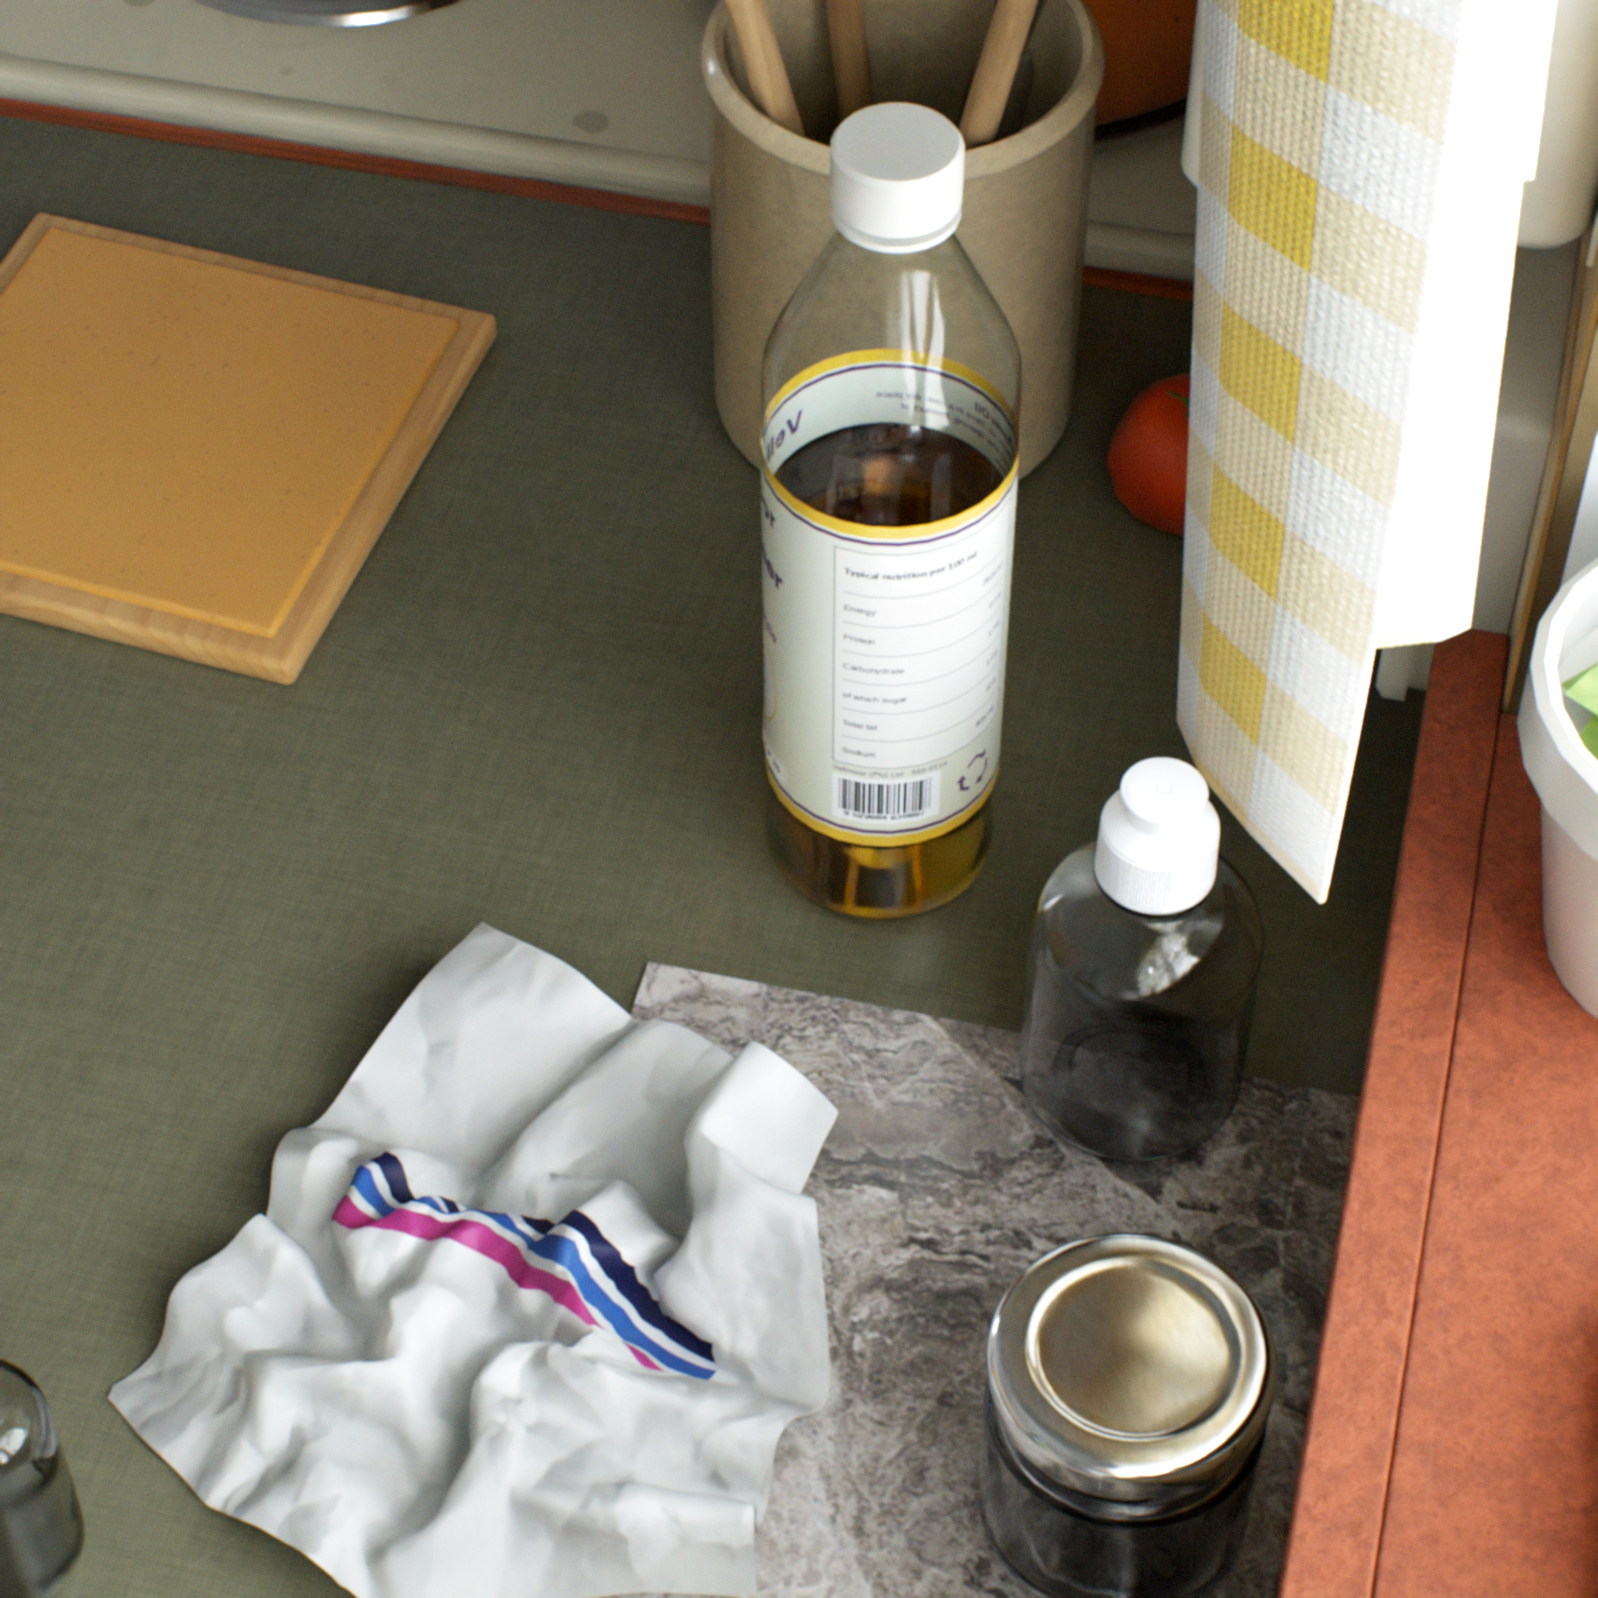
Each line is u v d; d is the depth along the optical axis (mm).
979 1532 909
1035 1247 967
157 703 1105
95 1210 979
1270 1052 1014
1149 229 1262
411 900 1052
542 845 1066
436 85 1319
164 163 1282
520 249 1250
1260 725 609
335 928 1045
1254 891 1054
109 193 1271
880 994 1028
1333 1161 986
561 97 1314
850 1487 918
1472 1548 773
